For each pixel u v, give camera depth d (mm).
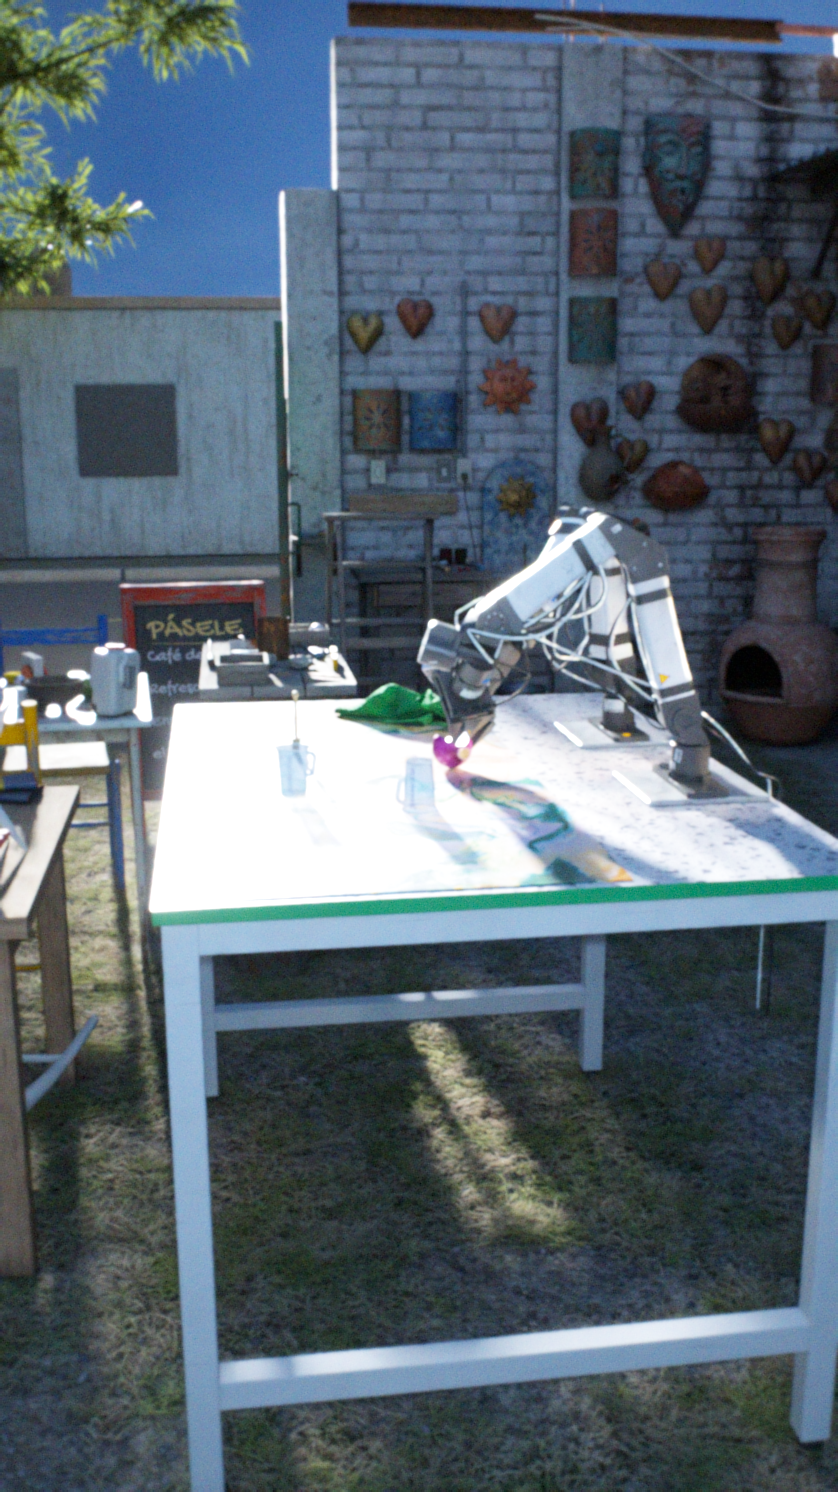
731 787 2259
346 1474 2025
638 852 1944
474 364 6764
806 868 1868
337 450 6717
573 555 2178
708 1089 3223
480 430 6841
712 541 7120
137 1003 3727
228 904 1737
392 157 6506
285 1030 3551
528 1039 3503
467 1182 2831
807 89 6685
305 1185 2822
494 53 6462
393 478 6833
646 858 1916
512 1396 2191
